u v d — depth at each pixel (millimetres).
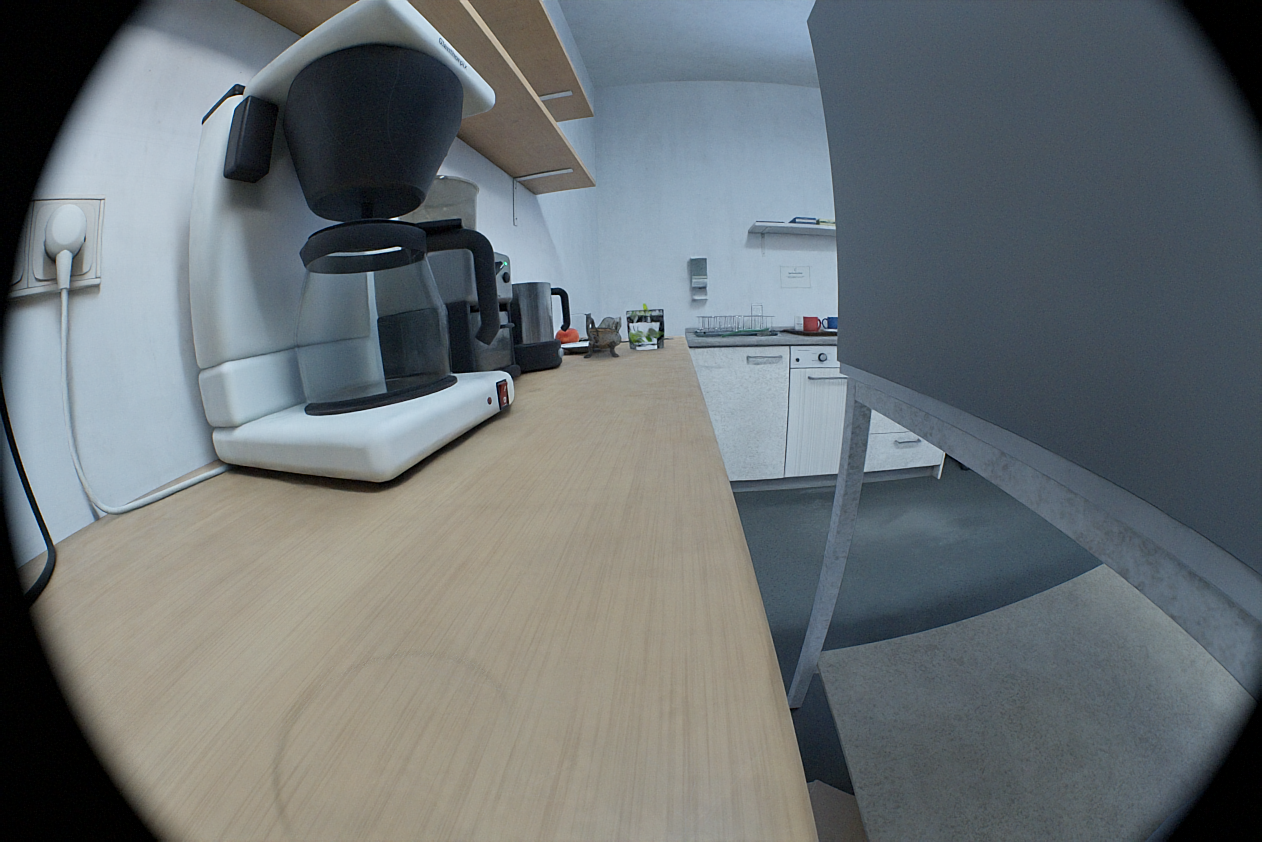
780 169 1976
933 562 1205
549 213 1266
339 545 118
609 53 1494
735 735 58
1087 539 127
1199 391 52
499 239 886
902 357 353
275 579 88
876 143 324
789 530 1592
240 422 169
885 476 1943
